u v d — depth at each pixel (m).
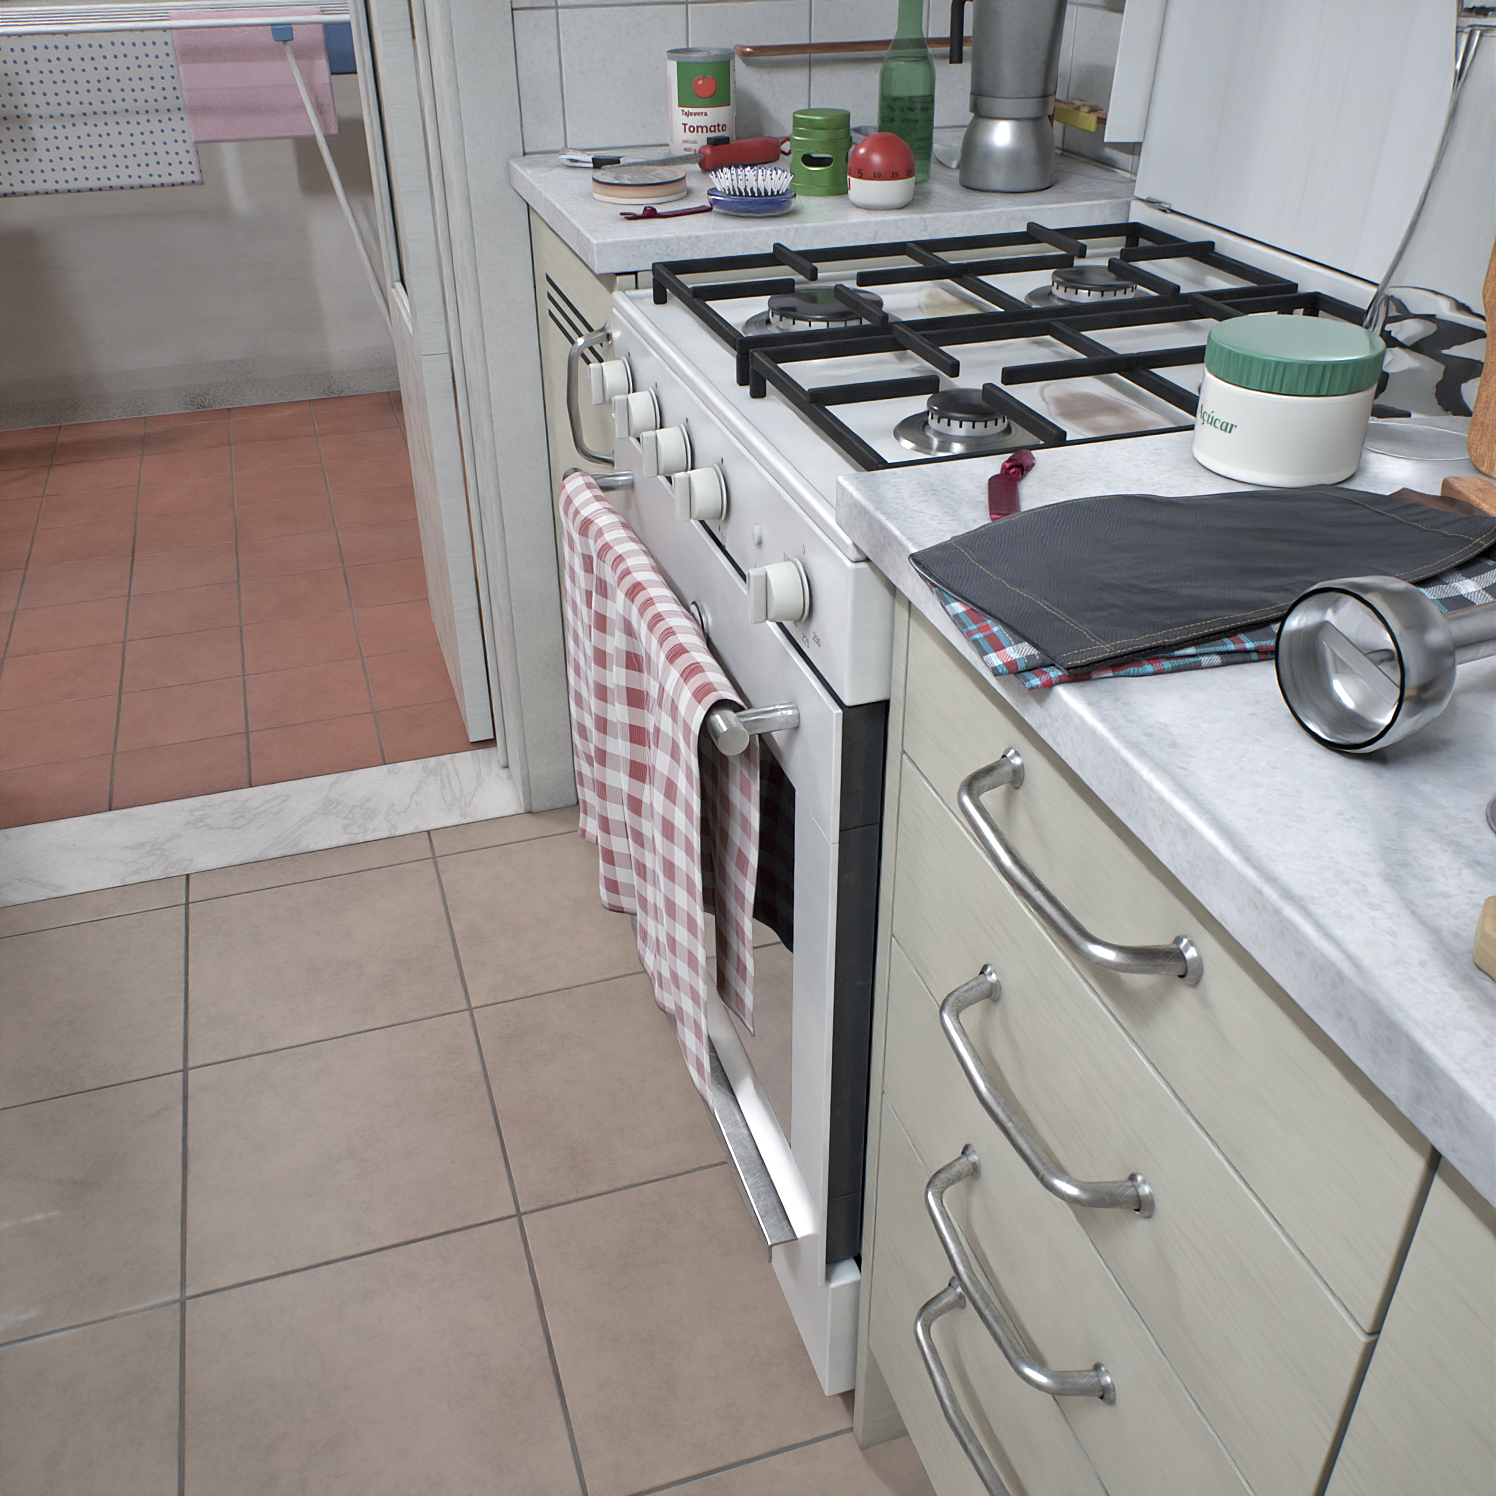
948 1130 0.925
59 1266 1.447
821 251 1.323
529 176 1.562
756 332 1.212
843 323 1.186
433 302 1.930
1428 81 1.062
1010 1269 0.863
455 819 2.112
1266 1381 0.608
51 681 2.478
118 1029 1.739
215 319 3.595
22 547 2.962
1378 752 0.554
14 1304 1.409
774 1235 1.230
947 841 0.845
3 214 3.343
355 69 3.293
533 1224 1.486
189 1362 1.353
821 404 0.952
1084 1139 0.737
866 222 1.366
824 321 1.182
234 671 2.503
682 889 1.074
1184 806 0.524
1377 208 1.125
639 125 1.697
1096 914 0.683
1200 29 1.302
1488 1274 0.468
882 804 0.969
